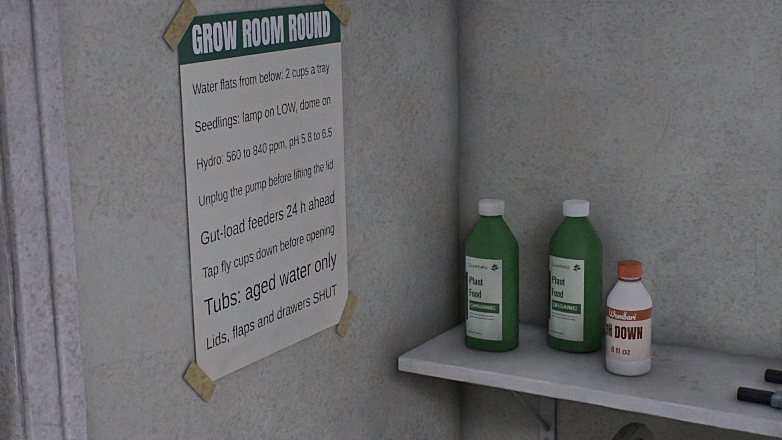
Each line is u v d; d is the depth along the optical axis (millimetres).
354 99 1649
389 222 1749
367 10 1656
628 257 1787
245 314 1493
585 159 1793
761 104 1652
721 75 1672
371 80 1679
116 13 1275
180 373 1408
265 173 1501
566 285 1732
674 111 1714
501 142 1856
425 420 1885
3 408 1224
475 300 1753
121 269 1314
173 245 1379
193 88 1380
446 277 1900
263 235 1509
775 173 1659
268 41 1483
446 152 1866
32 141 1183
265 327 1528
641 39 1719
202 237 1415
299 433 1612
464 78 1868
